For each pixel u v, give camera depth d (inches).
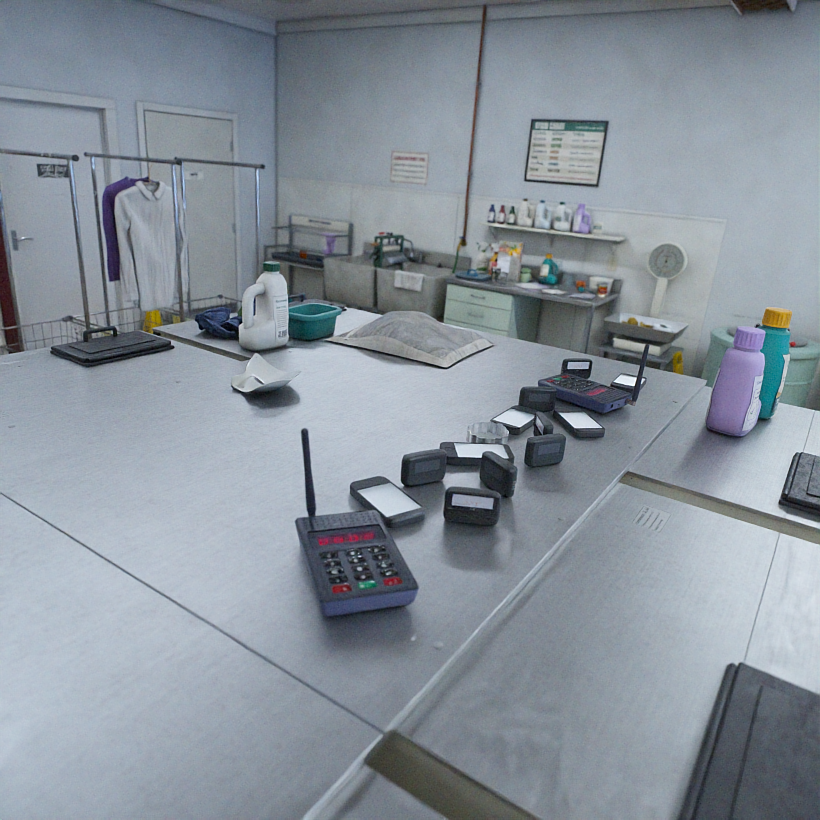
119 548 32.07
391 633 27.59
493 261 219.46
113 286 228.13
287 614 28.29
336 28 237.52
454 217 231.00
